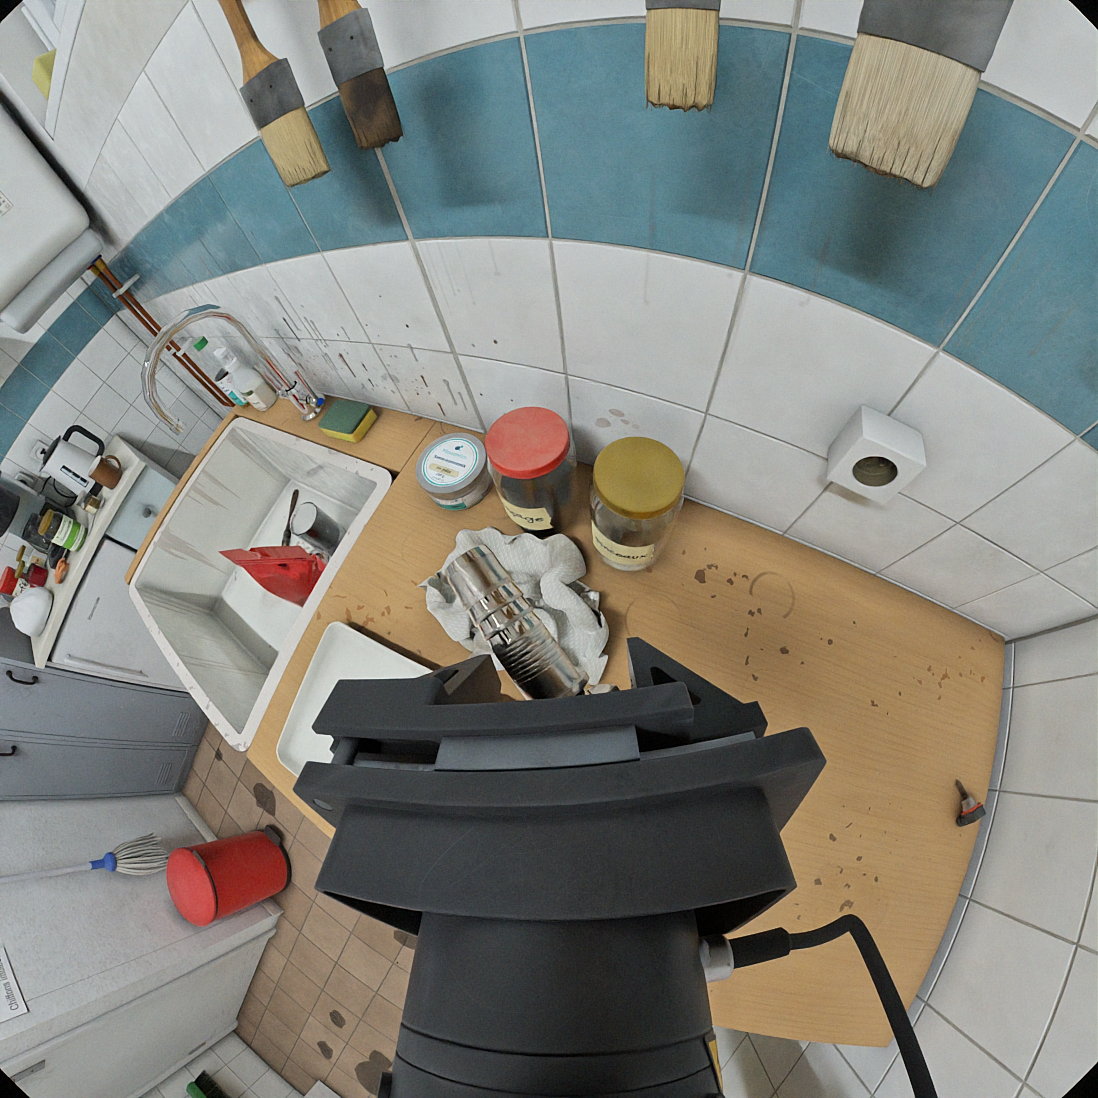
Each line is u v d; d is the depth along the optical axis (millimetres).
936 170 64
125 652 856
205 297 482
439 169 205
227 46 98
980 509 224
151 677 969
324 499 872
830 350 212
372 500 539
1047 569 205
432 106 156
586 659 400
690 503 468
